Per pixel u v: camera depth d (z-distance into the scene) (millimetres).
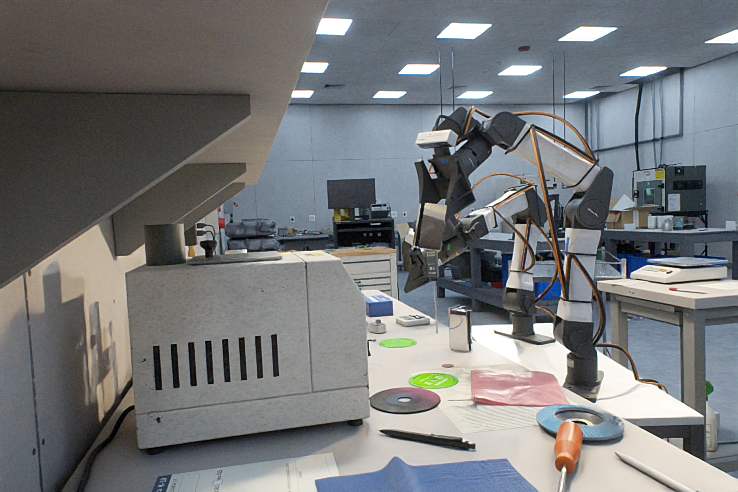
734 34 7926
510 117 1097
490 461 659
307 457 693
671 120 10191
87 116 471
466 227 1453
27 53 361
